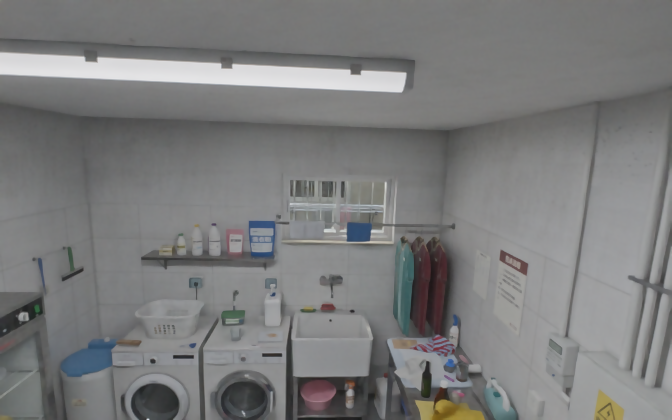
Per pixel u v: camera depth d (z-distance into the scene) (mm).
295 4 602
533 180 1910
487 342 2372
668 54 803
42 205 2543
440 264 2850
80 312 2979
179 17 679
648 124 1253
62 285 2759
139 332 2849
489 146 2406
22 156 2361
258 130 3040
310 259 3264
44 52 861
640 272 1221
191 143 3025
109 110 2401
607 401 1257
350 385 3033
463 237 2791
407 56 888
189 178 3074
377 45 809
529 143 1953
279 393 2755
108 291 3199
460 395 2207
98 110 2425
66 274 2724
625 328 1273
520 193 2029
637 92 1231
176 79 917
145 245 3148
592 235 1496
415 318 3052
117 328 3264
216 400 2682
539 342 1828
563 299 1659
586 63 897
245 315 3319
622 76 1016
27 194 2408
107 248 3132
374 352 3466
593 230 1491
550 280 1753
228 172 3085
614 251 1384
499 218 2255
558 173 1714
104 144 2983
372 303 3376
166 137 3004
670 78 1021
